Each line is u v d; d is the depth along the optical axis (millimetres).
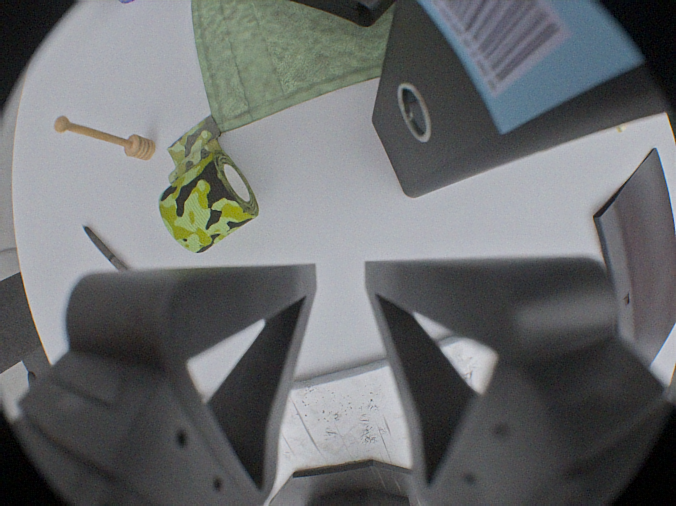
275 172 199
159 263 213
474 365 200
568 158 184
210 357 222
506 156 64
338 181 198
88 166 204
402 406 57
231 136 196
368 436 213
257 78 185
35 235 219
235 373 58
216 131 191
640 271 185
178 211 150
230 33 178
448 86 70
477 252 200
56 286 226
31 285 231
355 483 213
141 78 189
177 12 177
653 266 185
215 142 173
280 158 197
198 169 150
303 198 201
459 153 86
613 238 179
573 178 186
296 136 195
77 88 190
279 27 177
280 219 204
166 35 181
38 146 202
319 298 210
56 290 227
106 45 181
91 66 185
